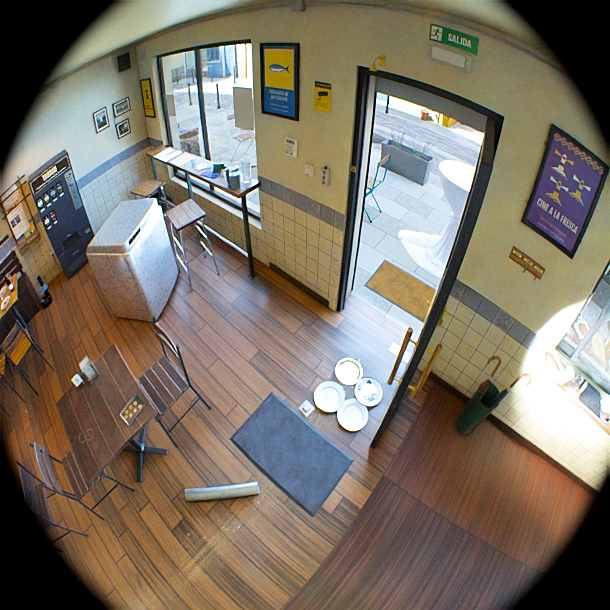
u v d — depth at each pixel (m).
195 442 2.279
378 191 4.796
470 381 2.370
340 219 2.461
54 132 2.509
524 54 0.876
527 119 1.087
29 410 2.146
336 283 2.929
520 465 2.076
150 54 2.773
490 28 0.917
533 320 1.666
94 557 1.458
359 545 1.818
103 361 1.834
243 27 1.861
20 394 2.232
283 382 2.673
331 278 2.939
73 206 3.046
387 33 1.323
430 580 1.581
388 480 2.134
